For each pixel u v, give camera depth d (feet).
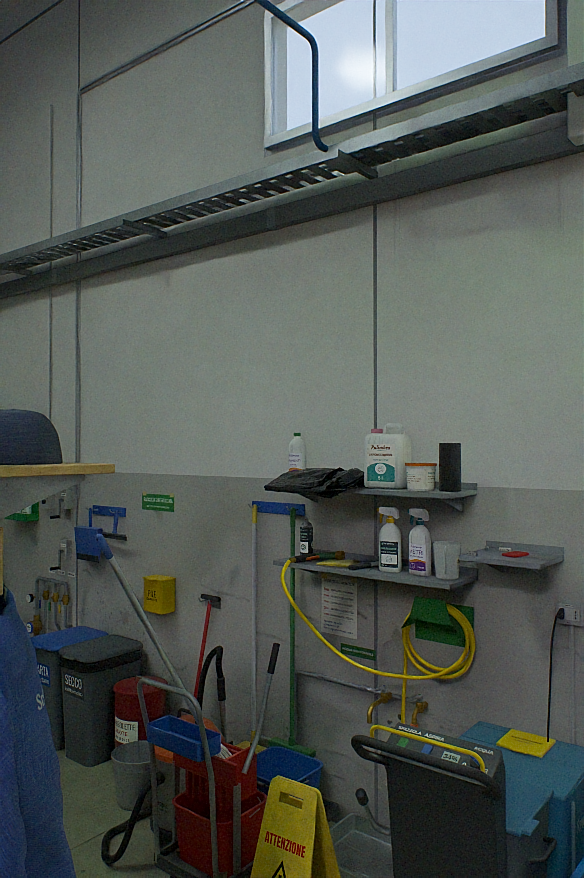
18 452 4.039
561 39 9.136
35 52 17.038
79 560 15.655
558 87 8.448
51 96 16.576
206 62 13.272
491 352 9.653
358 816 10.749
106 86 15.230
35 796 3.733
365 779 10.859
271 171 11.085
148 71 14.343
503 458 9.529
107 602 14.998
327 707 11.329
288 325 11.934
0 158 18.026
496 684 9.554
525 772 7.819
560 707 9.014
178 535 13.612
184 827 9.326
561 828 7.334
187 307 13.526
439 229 10.172
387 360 10.697
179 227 13.696
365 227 10.976
